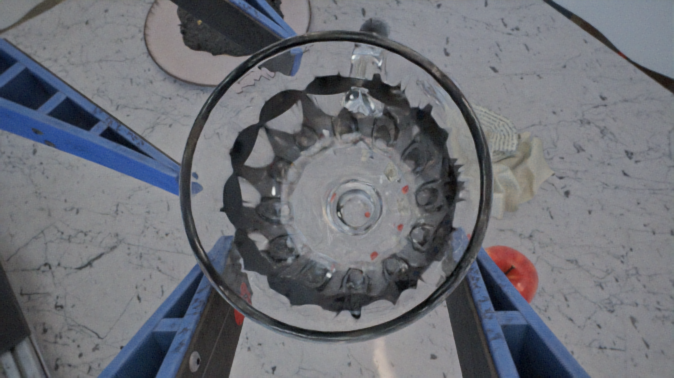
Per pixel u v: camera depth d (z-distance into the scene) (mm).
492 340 74
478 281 87
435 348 493
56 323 528
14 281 552
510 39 668
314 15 710
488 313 80
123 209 585
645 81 624
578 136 594
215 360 90
